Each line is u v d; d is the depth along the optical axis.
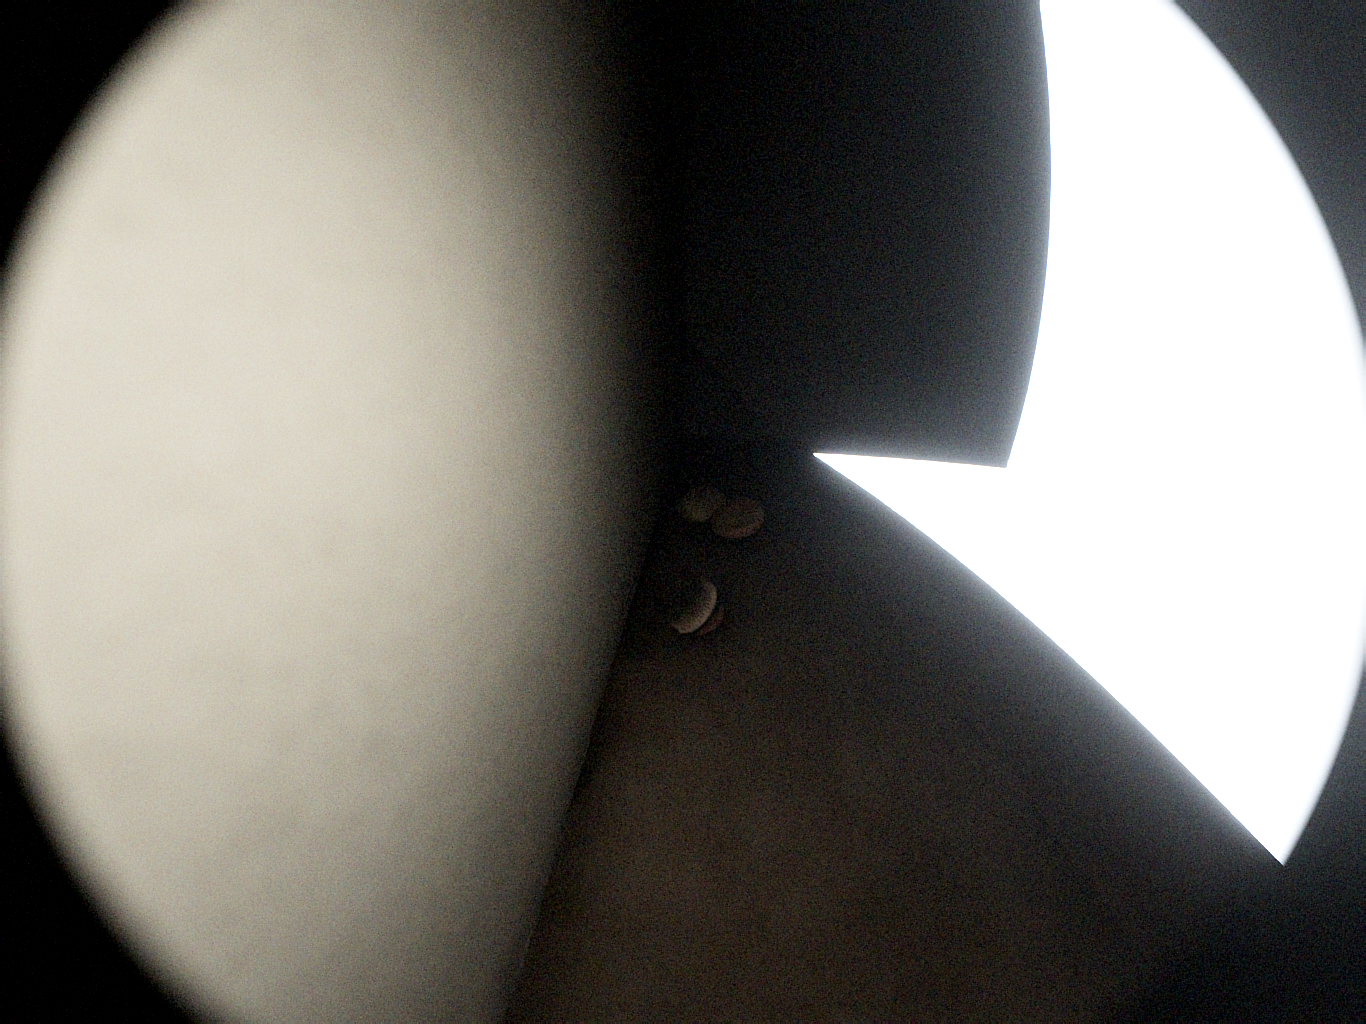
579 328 0.162
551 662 0.141
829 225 0.904
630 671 0.253
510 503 0.110
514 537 0.113
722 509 0.469
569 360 0.154
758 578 0.385
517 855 0.084
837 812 0.132
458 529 0.081
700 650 0.276
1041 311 0.847
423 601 0.066
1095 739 0.109
